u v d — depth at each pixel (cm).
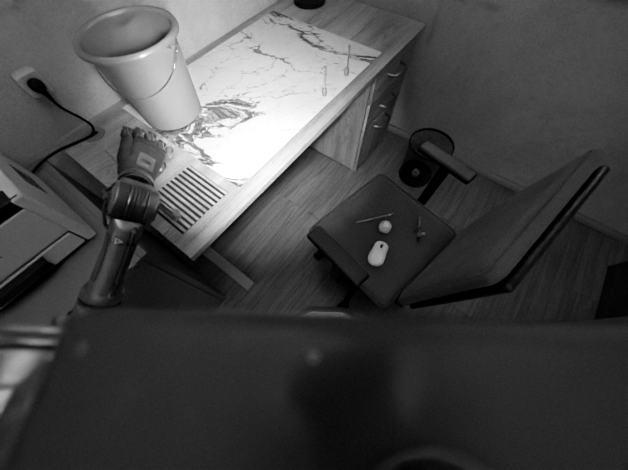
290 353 11.3
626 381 10.6
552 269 139.2
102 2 80.4
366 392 10.6
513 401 10.4
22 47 72.3
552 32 102.6
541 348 11.3
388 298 89.5
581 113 115.4
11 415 13.0
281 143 85.8
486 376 10.8
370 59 106.1
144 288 78.5
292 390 10.7
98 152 85.8
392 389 10.7
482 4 109.0
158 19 76.0
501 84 125.7
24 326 18.1
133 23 77.3
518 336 11.6
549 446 9.7
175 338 11.7
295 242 149.1
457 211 156.5
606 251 143.3
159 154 59.2
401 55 119.2
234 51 110.4
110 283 48.9
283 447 9.9
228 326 12.0
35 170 83.8
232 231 153.1
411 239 98.3
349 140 149.0
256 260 144.5
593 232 148.6
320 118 91.2
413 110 164.7
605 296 129.3
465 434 10.0
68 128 90.8
